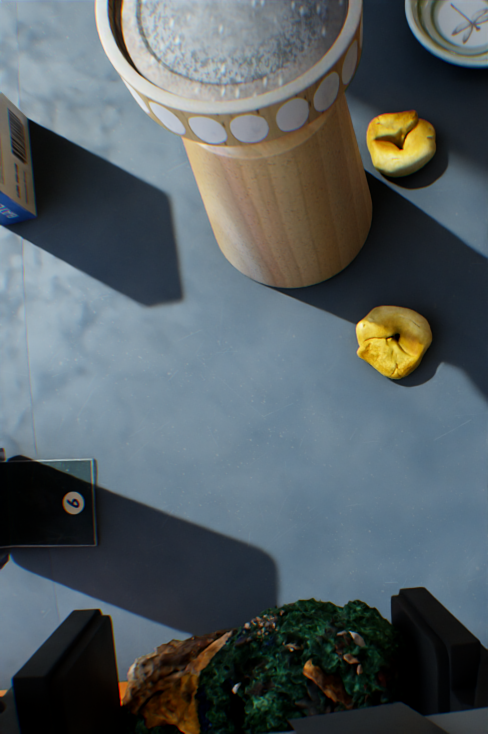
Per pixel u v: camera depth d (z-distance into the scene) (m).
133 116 0.420
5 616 0.415
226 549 0.431
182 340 0.426
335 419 0.437
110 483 0.422
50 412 0.417
